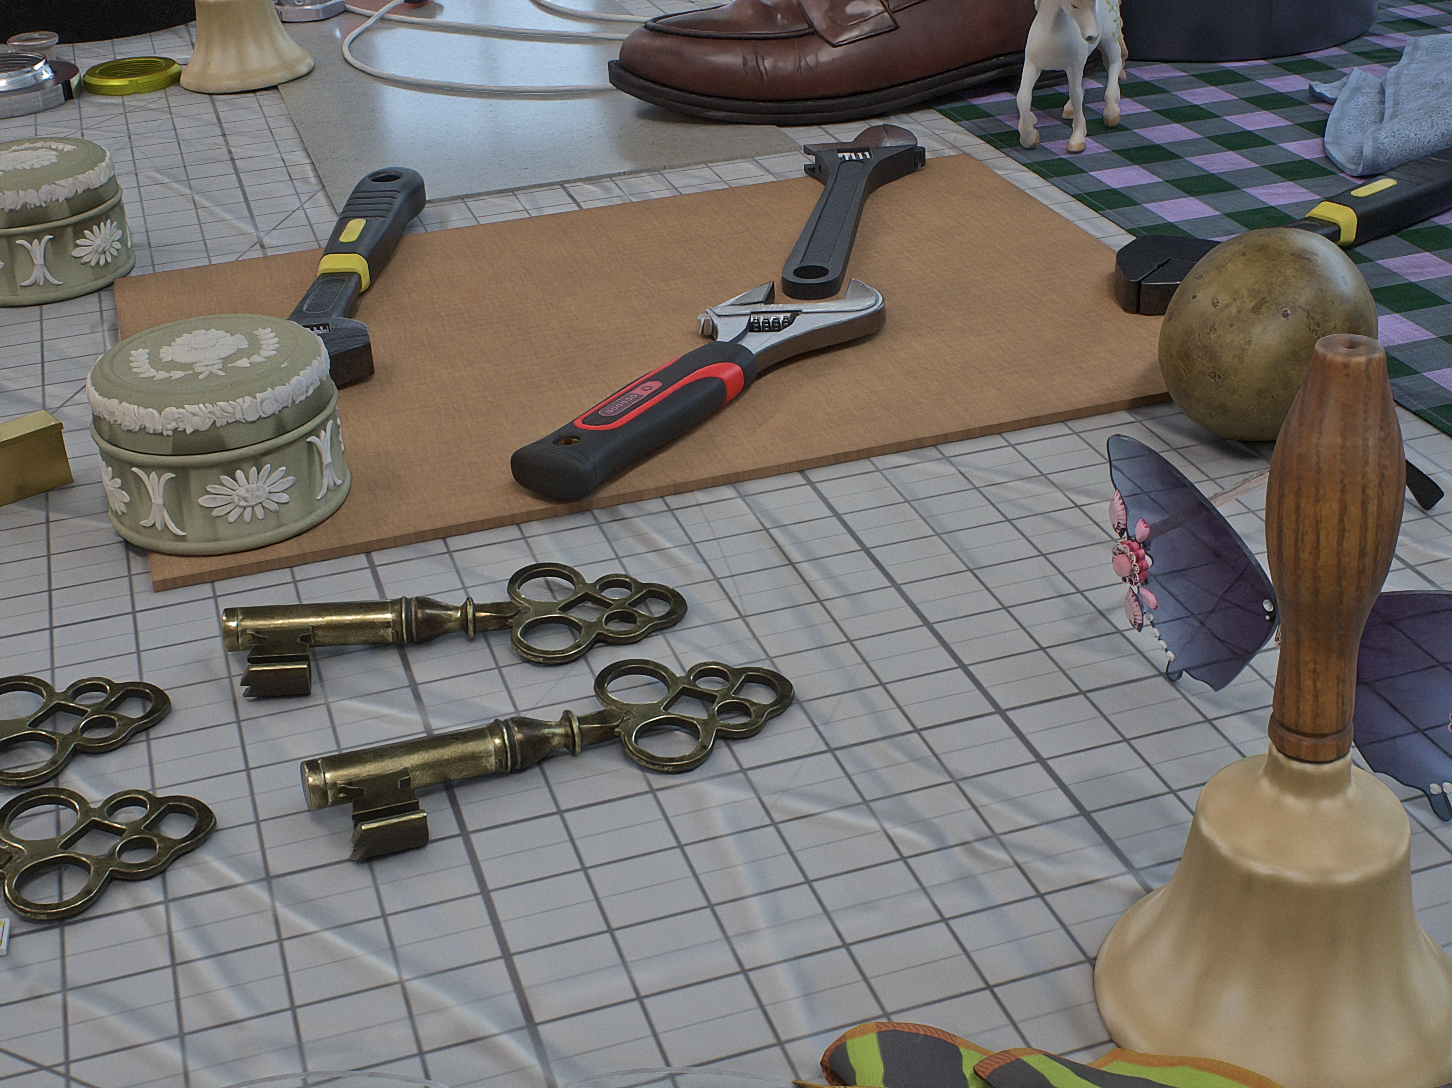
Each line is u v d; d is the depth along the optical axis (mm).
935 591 598
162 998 449
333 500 651
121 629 599
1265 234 660
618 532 641
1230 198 905
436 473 677
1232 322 638
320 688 564
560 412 717
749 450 682
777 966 450
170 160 1038
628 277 839
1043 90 1079
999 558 615
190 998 448
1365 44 1137
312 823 507
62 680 574
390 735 541
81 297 859
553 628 589
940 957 450
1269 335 633
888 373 736
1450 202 870
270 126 1087
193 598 615
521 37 1234
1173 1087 394
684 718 532
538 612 584
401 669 572
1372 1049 399
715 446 686
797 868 481
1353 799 398
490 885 481
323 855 494
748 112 1036
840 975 446
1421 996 407
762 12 1048
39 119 1124
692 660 569
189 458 612
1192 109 1035
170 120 1108
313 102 1120
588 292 825
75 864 490
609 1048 428
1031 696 545
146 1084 424
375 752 505
